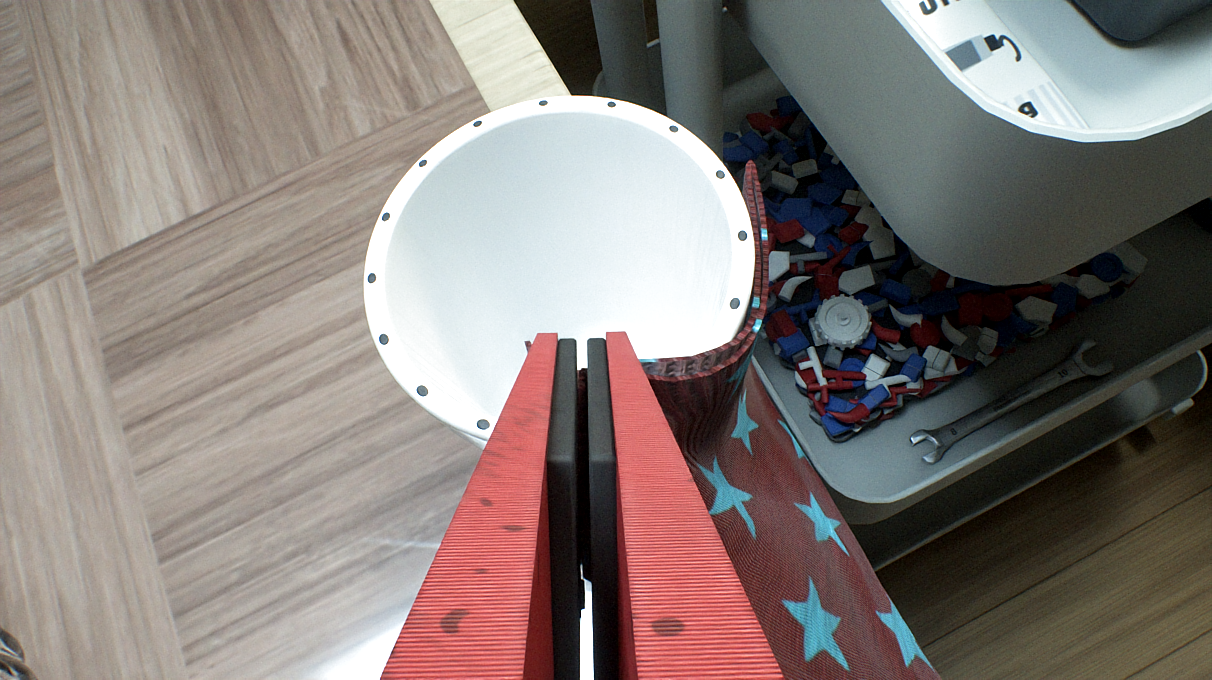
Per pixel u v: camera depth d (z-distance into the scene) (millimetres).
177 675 162
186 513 174
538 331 163
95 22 229
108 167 210
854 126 232
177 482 176
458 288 138
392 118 206
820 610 128
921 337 490
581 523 89
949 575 837
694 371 103
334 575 166
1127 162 177
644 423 71
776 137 556
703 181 118
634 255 148
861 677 127
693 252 134
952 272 234
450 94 207
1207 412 869
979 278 231
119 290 196
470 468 171
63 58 225
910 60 188
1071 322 521
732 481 127
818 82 240
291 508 172
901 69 194
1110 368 502
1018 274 226
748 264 110
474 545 52
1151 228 539
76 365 190
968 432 498
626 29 335
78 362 190
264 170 204
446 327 135
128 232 202
